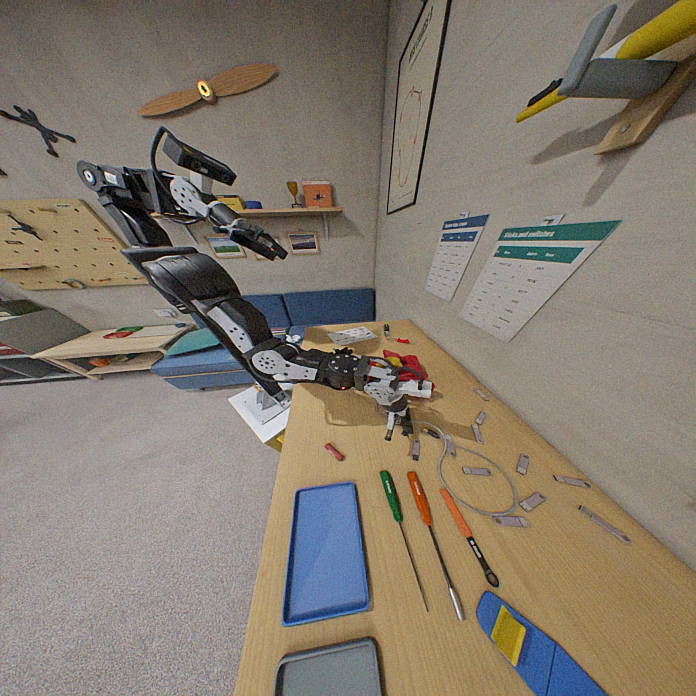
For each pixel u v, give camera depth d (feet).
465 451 1.217
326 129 3.070
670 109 0.662
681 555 0.787
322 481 1.094
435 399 1.616
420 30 1.835
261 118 2.907
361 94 2.845
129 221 1.270
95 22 2.224
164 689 1.541
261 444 3.397
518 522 0.899
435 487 1.048
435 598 0.726
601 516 0.917
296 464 1.183
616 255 0.836
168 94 2.634
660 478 0.811
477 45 1.314
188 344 3.989
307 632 0.672
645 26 0.573
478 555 0.812
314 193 3.568
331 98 2.841
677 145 0.660
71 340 4.882
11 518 2.575
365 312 5.600
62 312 4.943
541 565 0.788
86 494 2.797
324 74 2.675
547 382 1.201
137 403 4.410
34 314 4.508
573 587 0.737
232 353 1.736
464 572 0.779
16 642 1.751
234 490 2.775
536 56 1.005
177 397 4.539
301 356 0.994
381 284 4.640
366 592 0.722
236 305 0.962
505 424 1.379
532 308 1.213
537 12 0.973
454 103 1.588
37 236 3.553
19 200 3.203
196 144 3.029
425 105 1.936
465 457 1.184
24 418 4.129
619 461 0.929
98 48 2.344
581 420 1.056
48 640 1.755
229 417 3.956
